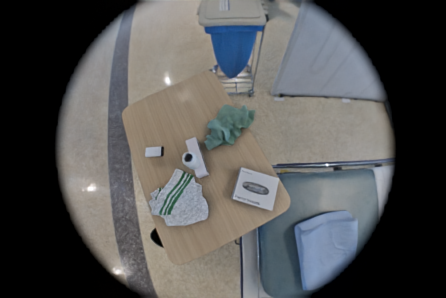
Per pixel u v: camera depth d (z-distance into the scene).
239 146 0.629
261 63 1.890
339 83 1.488
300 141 1.553
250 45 1.109
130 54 2.050
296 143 1.547
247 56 1.220
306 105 1.683
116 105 1.768
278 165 0.878
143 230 1.330
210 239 0.525
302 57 1.208
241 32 0.996
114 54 2.082
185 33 2.134
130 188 1.454
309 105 1.682
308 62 1.256
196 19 2.245
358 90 1.564
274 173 0.591
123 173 1.503
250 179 0.542
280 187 0.574
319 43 1.058
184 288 1.167
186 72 1.879
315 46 1.089
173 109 0.693
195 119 0.674
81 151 1.595
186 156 0.506
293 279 0.583
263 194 0.537
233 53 1.188
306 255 0.561
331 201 0.681
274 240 0.642
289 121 1.626
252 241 0.754
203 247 0.517
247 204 0.559
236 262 1.233
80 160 1.561
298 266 0.601
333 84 1.511
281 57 1.920
